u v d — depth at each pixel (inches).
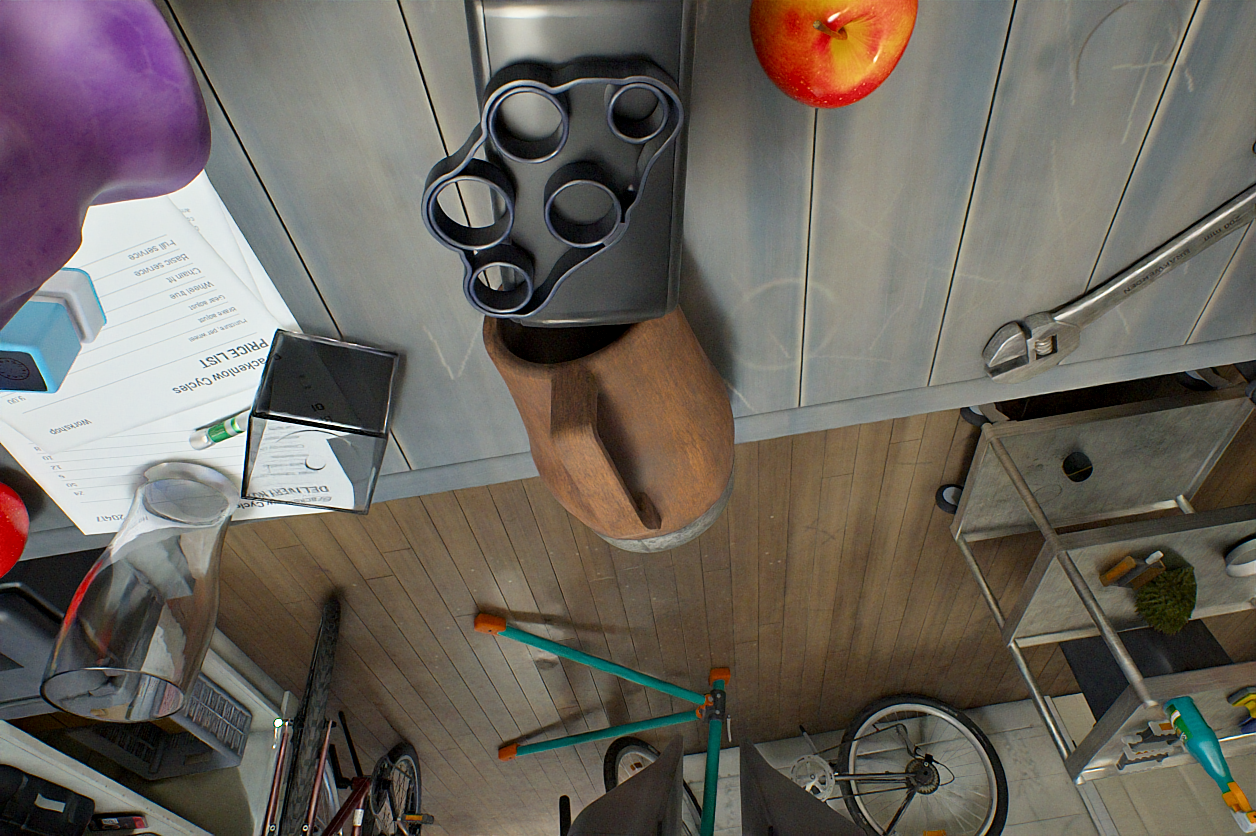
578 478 14.92
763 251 19.12
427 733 118.39
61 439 20.72
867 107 16.72
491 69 9.46
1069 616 73.29
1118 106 17.41
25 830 63.57
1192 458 78.85
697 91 16.01
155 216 16.50
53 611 27.42
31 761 63.59
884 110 16.81
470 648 101.09
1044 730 134.85
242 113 15.22
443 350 20.15
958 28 15.72
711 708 108.71
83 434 20.68
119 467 21.73
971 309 21.36
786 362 21.99
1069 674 132.49
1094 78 16.86
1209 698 57.42
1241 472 92.86
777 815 7.17
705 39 15.27
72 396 19.69
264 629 91.86
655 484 17.15
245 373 19.85
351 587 87.73
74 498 22.45
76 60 8.14
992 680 130.25
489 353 16.14
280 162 16.02
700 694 109.12
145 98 8.80
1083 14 15.81
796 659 115.25
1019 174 18.39
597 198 10.83
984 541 97.23
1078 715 136.01
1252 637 130.38
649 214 11.14
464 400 21.53
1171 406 71.35
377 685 105.32
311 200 16.71
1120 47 16.42
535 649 103.39
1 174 7.56
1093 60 16.55
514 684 110.05
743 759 8.97
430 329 19.61
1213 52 16.75
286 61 14.63
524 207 10.83
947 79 16.48
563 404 14.52
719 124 16.59
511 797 142.97
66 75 8.14
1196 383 74.27
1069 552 64.41
